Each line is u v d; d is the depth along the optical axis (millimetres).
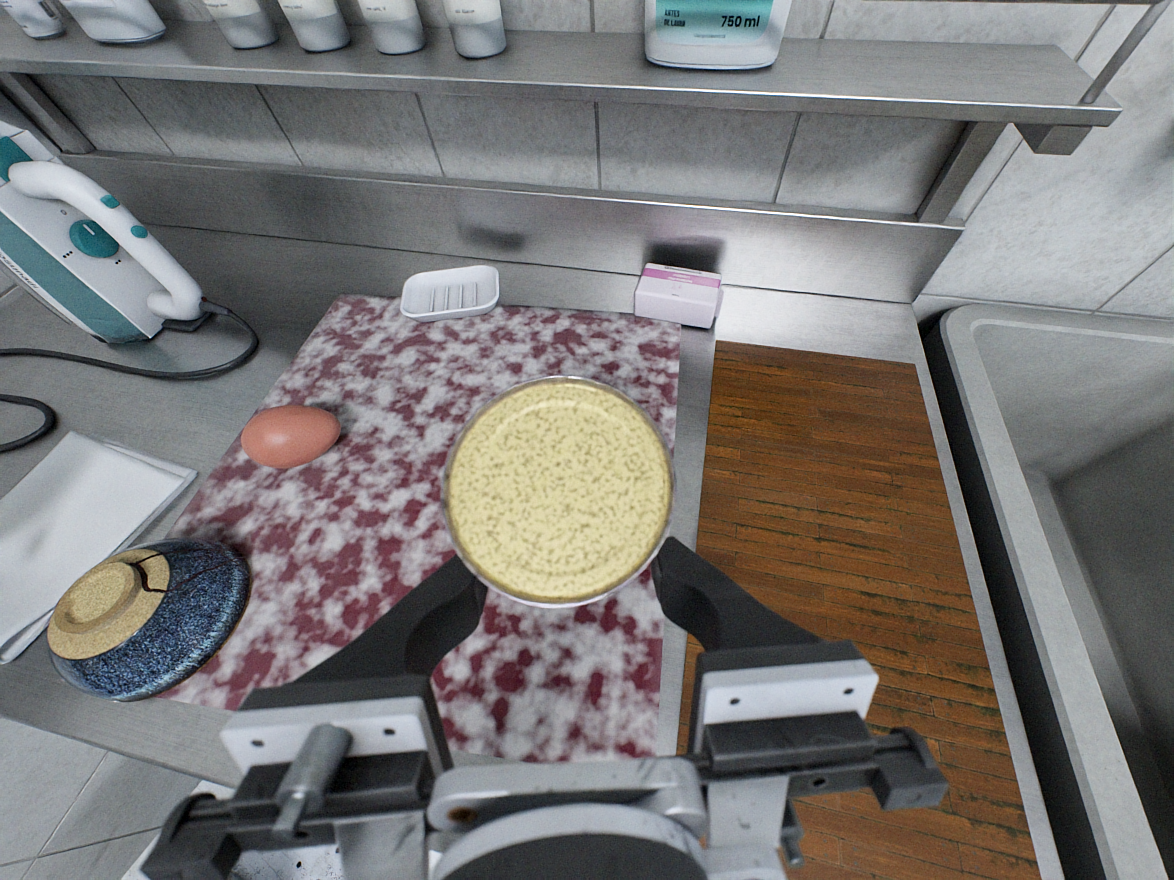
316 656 330
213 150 574
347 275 593
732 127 433
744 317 524
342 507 399
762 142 438
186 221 659
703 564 159
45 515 397
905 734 109
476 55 358
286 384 484
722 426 434
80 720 312
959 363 474
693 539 373
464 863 75
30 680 328
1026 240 463
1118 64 264
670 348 498
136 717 312
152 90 523
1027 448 673
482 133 486
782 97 307
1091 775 279
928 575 348
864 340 497
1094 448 630
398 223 583
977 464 414
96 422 464
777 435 426
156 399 479
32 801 703
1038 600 338
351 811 96
